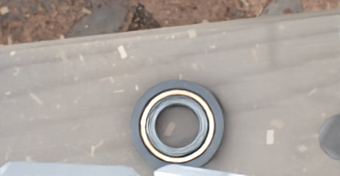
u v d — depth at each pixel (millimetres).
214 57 339
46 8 1236
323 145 332
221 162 334
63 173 162
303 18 339
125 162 337
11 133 342
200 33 341
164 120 338
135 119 331
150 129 330
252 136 335
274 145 333
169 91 333
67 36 1229
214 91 338
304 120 334
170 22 1221
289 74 336
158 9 1224
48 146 340
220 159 334
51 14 1235
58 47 345
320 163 331
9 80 344
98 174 163
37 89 343
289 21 339
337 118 333
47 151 340
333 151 331
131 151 337
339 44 337
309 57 337
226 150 335
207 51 340
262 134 334
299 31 338
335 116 333
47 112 342
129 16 1226
